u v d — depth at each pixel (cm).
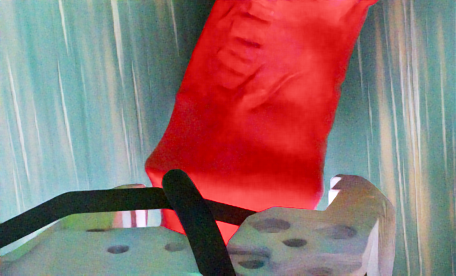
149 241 15.1
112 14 22.9
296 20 20.3
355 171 24.1
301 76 20.4
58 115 23.4
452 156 24.1
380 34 23.4
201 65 21.8
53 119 23.4
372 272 16.4
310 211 16.6
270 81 20.5
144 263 14.4
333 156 24.0
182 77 23.3
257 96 20.5
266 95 20.5
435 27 23.4
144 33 23.0
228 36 21.1
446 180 24.3
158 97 23.4
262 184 20.2
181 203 15.1
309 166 20.9
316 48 20.4
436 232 24.6
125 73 23.2
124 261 14.5
